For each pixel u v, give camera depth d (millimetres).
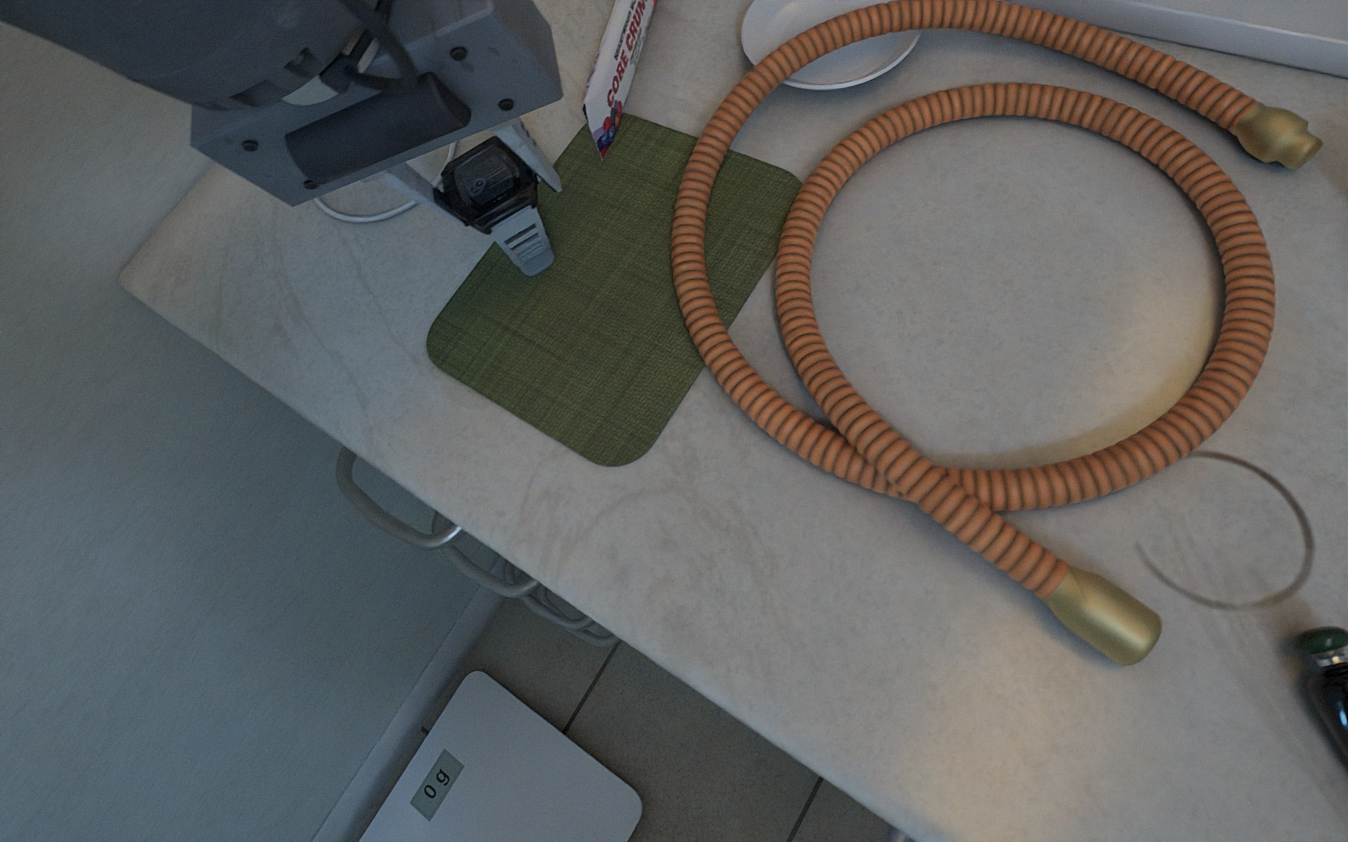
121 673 720
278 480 786
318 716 998
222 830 930
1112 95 429
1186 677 306
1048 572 313
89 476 620
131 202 565
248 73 257
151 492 672
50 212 524
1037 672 320
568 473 413
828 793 1035
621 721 1140
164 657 754
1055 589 311
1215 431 334
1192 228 385
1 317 524
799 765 1058
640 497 397
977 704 320
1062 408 364
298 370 489
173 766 822
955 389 380
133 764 775
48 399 571
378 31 189
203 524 731
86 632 673
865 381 394
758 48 494
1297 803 281
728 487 388
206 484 716
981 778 309
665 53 529
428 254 504
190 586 747
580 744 1140
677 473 397
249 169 353
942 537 352
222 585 779
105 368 597
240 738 892
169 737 801
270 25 245
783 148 470
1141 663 312
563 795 1092
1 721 640
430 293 489
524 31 318
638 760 1111
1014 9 437
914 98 462
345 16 263
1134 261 385
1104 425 355
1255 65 415
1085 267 390
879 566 354
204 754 853
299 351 495
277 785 985
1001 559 319
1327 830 276
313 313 506
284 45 253
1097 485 332
